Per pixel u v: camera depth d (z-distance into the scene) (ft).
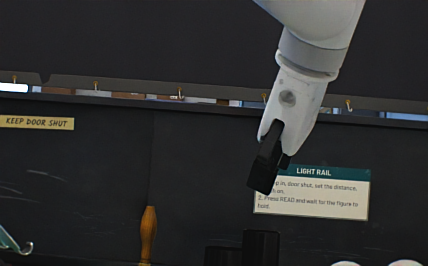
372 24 4.804
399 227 3.724
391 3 4.810
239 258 3.074
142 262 3.502
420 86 4.765
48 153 3.805
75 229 3.778
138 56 4.803
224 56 4.799
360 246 3.721
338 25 2.119
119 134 3.806
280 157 2.678
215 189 3.750
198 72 4.804
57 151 3.805
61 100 3.776
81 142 3.806
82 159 3.801
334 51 2.446
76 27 4.835
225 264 3.045
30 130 3.814
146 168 3.793
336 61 2.484
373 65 4.786
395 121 3.744
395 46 4.799
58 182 3.795
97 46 4.823
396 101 4.759
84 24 4.838
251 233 3.171
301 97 2.498
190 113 3.777
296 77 2.499
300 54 2.461
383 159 3.747
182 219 3.743
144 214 3.518
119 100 3.771
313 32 2.093
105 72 4.809
